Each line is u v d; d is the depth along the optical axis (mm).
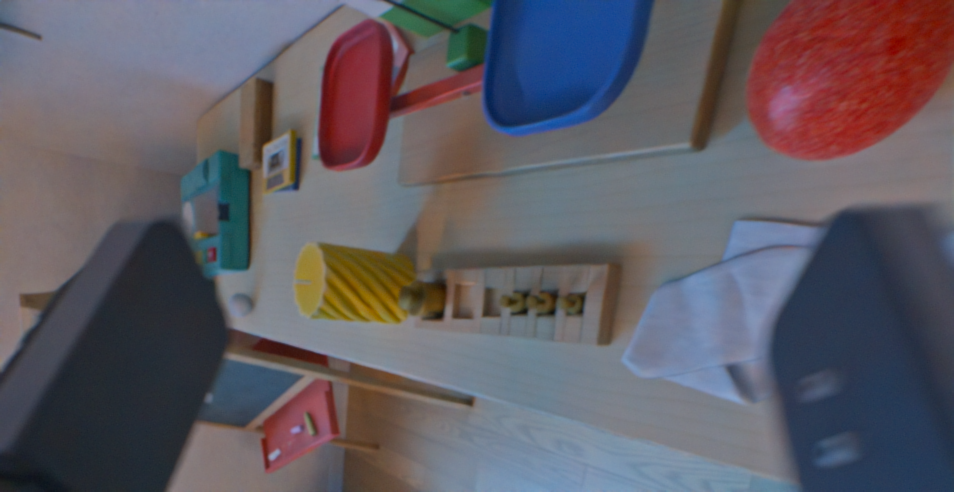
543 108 299
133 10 717
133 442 65
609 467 1316
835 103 217
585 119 275
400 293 491
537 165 395
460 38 367
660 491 1212
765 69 231
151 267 66
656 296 339
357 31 434
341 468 2417
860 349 51
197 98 1032
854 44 207
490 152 431
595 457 1346
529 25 303
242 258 910
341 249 516
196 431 2038
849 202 263
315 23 705
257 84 788
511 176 439
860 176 259
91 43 832
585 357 394
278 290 838
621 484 1292
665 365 334
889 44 203
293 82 747
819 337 58
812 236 274
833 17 209
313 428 1572
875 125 221
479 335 483
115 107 1134
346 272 507
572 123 280
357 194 632
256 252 902
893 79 208
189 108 1096
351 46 454
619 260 366
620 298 368
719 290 311
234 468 2156
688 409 335
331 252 506
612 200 367
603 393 384
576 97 281
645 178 347
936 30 201
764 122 241
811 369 59
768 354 70
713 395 322
